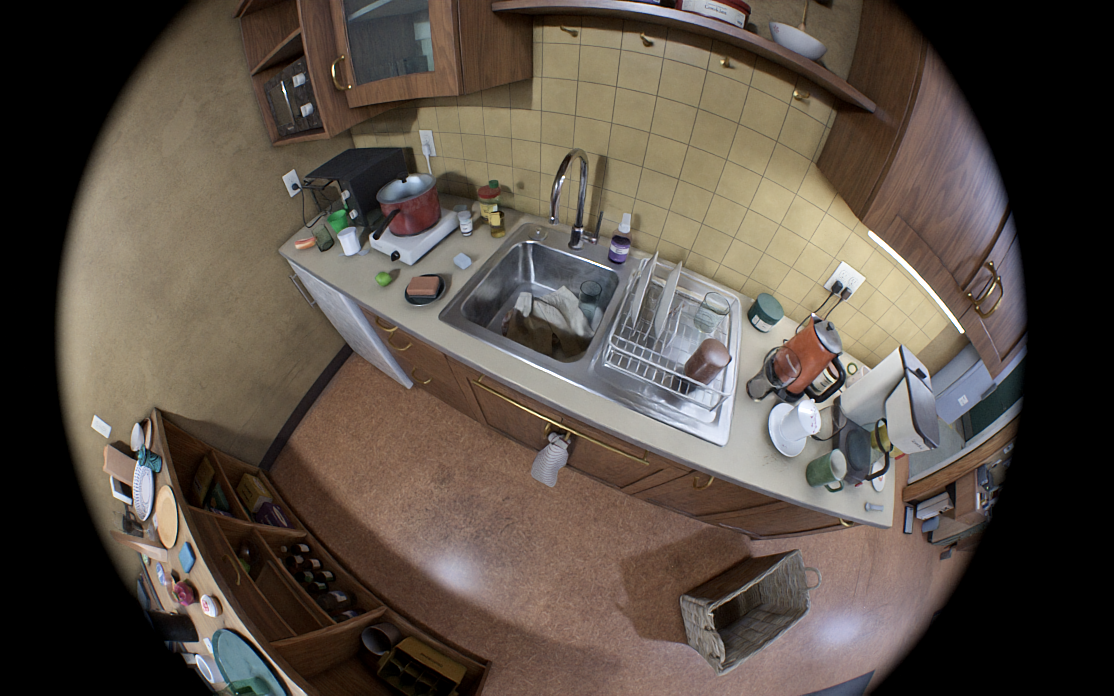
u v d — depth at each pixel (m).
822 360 0.508
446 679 0.613
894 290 0.464
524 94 0.698
